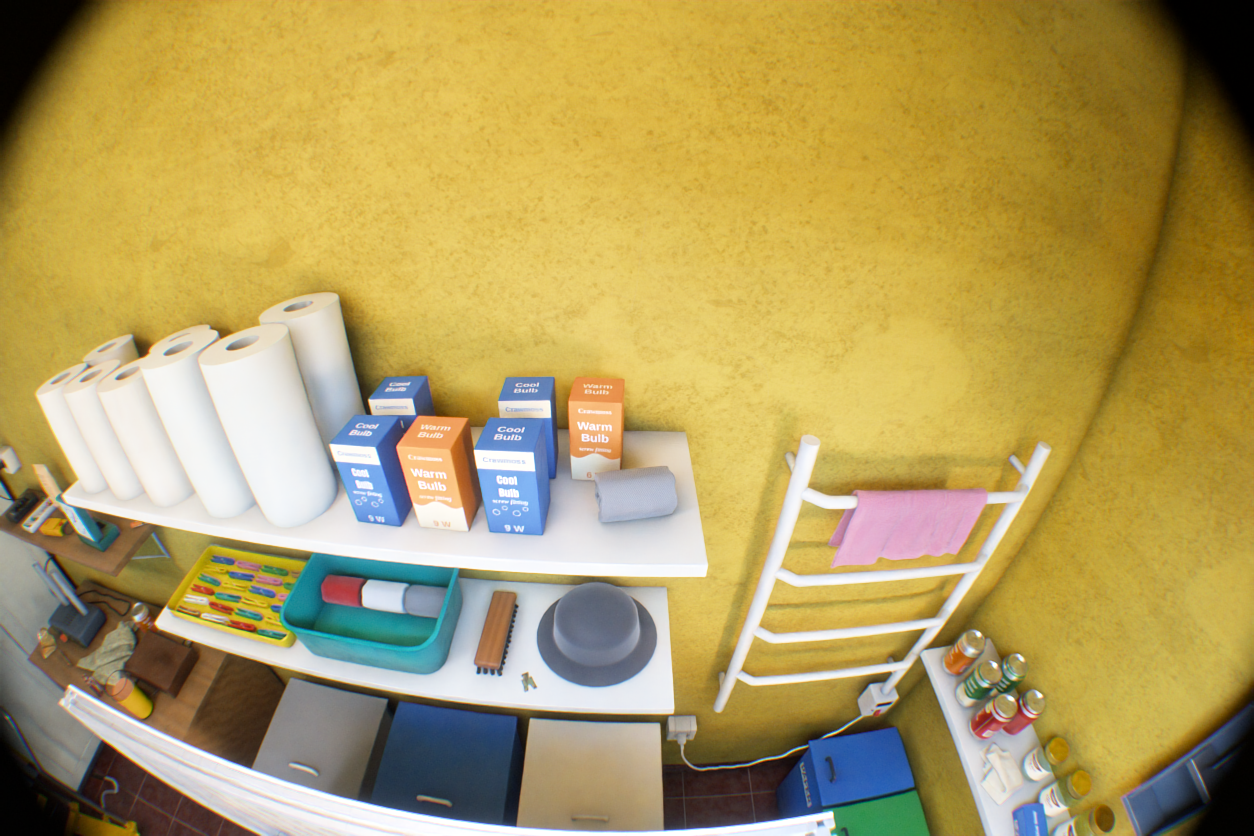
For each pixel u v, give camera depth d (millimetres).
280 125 457
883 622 1015
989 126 450
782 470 758
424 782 1003
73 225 473
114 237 502
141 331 603
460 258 575
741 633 915
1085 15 323
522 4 405
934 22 385
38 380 642
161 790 1081
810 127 480
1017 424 705
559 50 438
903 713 1267
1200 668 367
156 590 1069
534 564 500
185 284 565
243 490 514
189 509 512
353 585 797
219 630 708
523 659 765
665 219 551
